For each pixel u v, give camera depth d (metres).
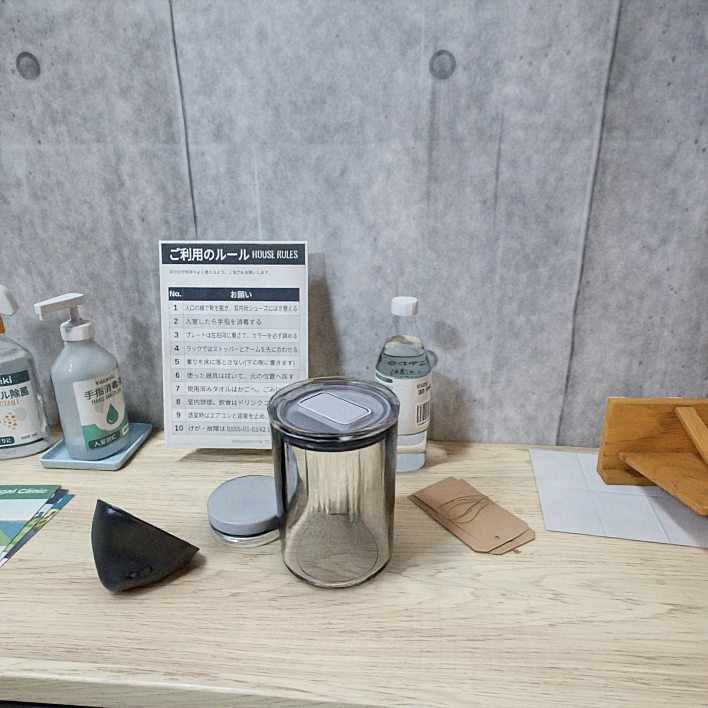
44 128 0.698
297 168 0.683
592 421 0.759
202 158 0.691
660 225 0.664
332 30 0.628
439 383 0.763
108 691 0.453
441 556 0.573
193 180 0.701
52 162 0.712
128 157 0.700
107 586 0.518
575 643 0.477
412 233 0.696
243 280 0.700
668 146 0.635
